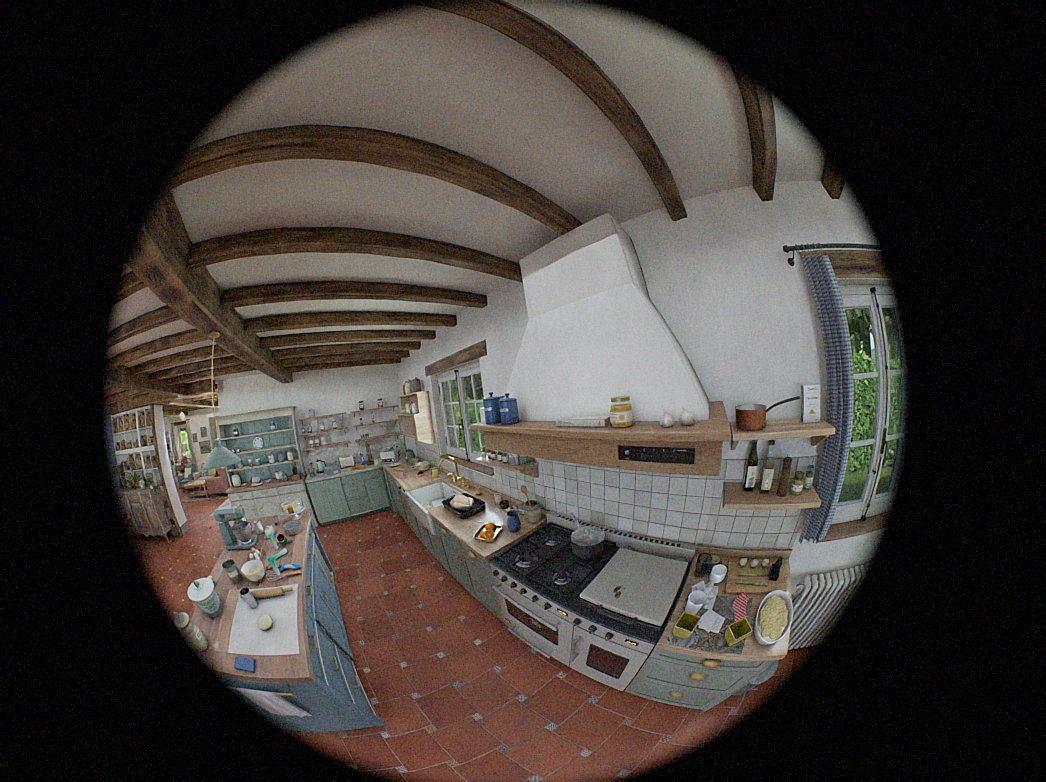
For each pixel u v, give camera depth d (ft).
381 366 14.112
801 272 1.054
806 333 1.248
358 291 4.195
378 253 3.024
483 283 5.753
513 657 3.200
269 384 9.145
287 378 8.987
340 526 9.617
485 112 1.160
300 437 10.342
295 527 4.434
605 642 1.985
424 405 10.218
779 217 0.997
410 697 1.699
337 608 3.722
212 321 1.872
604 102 0.784
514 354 5.929
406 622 4.265
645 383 2.436
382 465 11.951
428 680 2.338
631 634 1.701
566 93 0.867
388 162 1.376
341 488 10.254
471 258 3.993
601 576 2.898
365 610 4.399
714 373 2.616
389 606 4.824
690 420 1.773
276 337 5.216
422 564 7.275
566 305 3.475
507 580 3.730
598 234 2.808
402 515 10.529
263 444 8.563
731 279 2.108
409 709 1.328
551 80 0.711
